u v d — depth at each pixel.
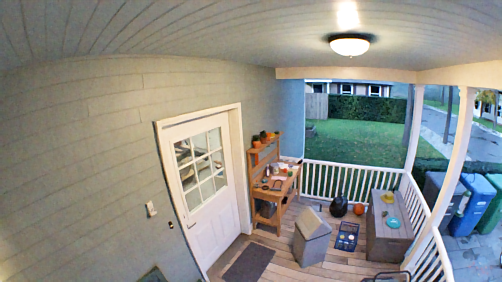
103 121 0.826
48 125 0.482
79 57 0.606
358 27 0.734
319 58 1.903
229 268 1.995
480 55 0.494
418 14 0.421
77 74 0.620
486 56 0.450
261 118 2.784
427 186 2.038
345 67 2.578
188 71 1.431
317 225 1.802
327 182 4.170
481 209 1.190
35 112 0.398
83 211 0.662
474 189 1.310
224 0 0.496
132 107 1.008
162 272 1.173
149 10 0.449
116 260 0.803
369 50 1.238
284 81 3.587
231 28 0.812
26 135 0.343
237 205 2.549
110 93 0.846
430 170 2.362
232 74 2.027
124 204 0.955
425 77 1.749
